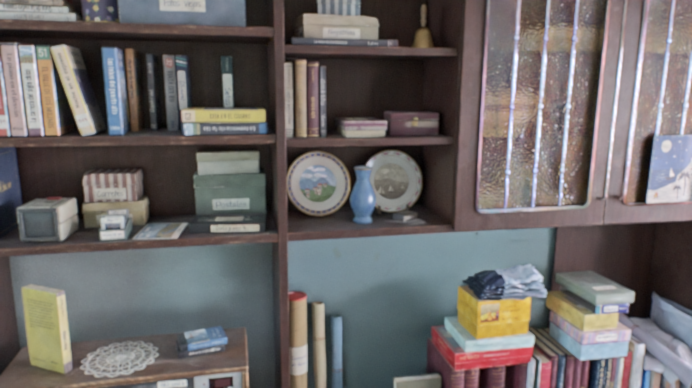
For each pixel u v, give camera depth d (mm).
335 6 1378
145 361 1267
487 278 1576
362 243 1704
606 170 1458
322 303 1698
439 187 1524
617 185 1512
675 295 1833
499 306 1536
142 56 1447
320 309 1673
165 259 1587
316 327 1677
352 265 1712
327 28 1362
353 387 1799
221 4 1244
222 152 1452
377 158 1584
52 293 1181
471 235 1778
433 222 1476
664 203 1548
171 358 1283
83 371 1225
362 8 1542
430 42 1397
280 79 1281
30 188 1455
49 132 1221
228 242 1337
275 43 1262
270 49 1400
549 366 1626
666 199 1546
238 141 1293
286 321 1406
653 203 1540
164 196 1531
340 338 1708
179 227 1411
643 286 1943
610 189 1510
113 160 1484
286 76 1353
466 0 1318
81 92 1219
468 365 1548
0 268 1436
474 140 1396
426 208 1635
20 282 1516
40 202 1307
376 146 1632
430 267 1770
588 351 1608
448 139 1412
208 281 1628
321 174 1554
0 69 1170
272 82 1375
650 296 1943
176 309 1624
